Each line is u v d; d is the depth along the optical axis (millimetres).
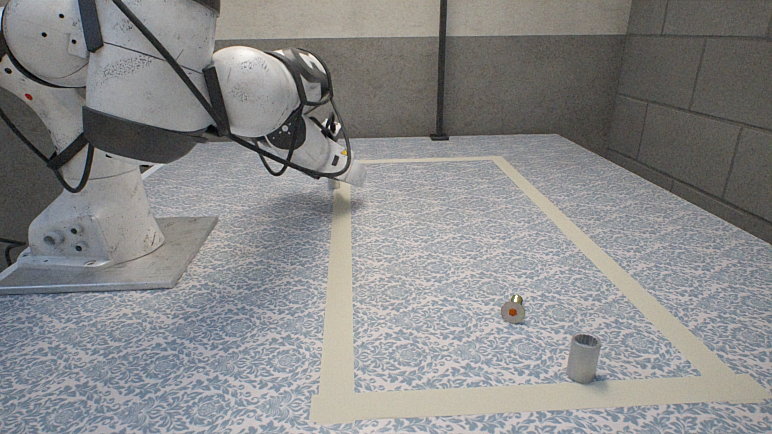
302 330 609
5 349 578
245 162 1387
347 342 585
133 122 445
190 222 923
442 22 1497
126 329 615
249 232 907
